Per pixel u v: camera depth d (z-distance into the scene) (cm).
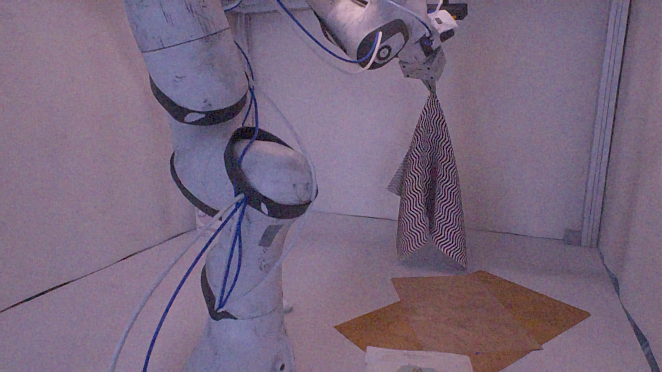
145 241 126.1
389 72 141.1
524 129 128.2
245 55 63.4
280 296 63.9
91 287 101.9
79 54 102.8
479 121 132.7
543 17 120.5
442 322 84.3
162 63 48.6
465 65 131.2
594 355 74.2
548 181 127.8
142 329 83.7
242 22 153.6
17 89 91.8
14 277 94.2
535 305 90.8
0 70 88.7
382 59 81.6
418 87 137.8
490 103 130.0
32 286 97.9
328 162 155.9
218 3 50.4
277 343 62.7
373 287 99.8
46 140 97.8
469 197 138.7
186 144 56.0
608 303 91.7
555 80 122.0
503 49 125.6
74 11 101.0
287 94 157.3
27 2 92.1
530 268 109.4
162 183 130.2
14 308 92.8
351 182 154.1
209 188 56.5
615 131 114.4
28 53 93.1
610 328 82.4
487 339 78.5
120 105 115.0
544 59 122.3
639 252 84.1
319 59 149.8
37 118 95.8
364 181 152.6
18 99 92.1
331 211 159.4
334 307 90.9
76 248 106.0
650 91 85.7
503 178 133.3
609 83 114.2
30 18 92.9
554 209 129.0
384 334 80.6
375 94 144.6
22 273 95.7
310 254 120.1
